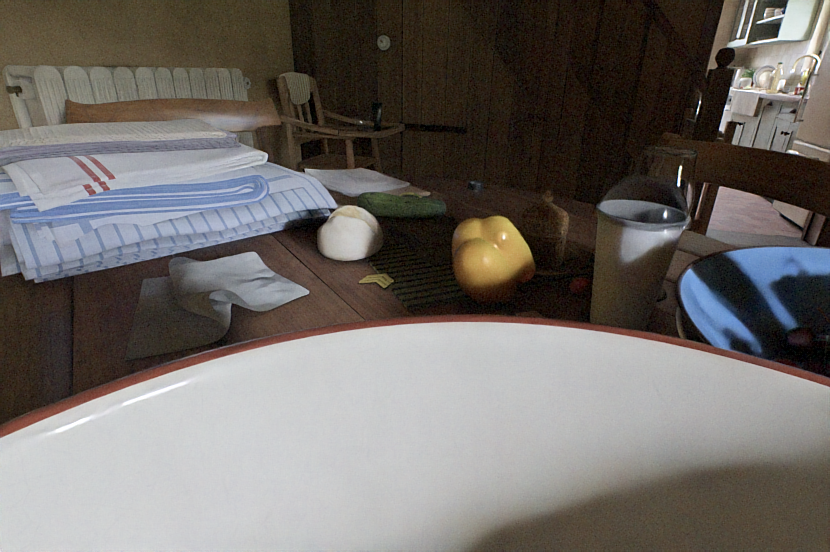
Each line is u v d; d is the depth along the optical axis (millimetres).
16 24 1283
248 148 739
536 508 177
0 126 1279
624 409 170
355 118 2608
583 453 175
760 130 4457
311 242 749
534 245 631
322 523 165
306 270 647
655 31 2869
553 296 595
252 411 153
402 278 624
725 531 158
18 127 1322
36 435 117
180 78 1673
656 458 168
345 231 659
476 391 176
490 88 2360
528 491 178
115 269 631
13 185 560
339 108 2610
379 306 556
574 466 176
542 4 2160
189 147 690
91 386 405
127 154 641
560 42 2200
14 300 543
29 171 551
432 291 590
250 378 151
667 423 165
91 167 587
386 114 2553
